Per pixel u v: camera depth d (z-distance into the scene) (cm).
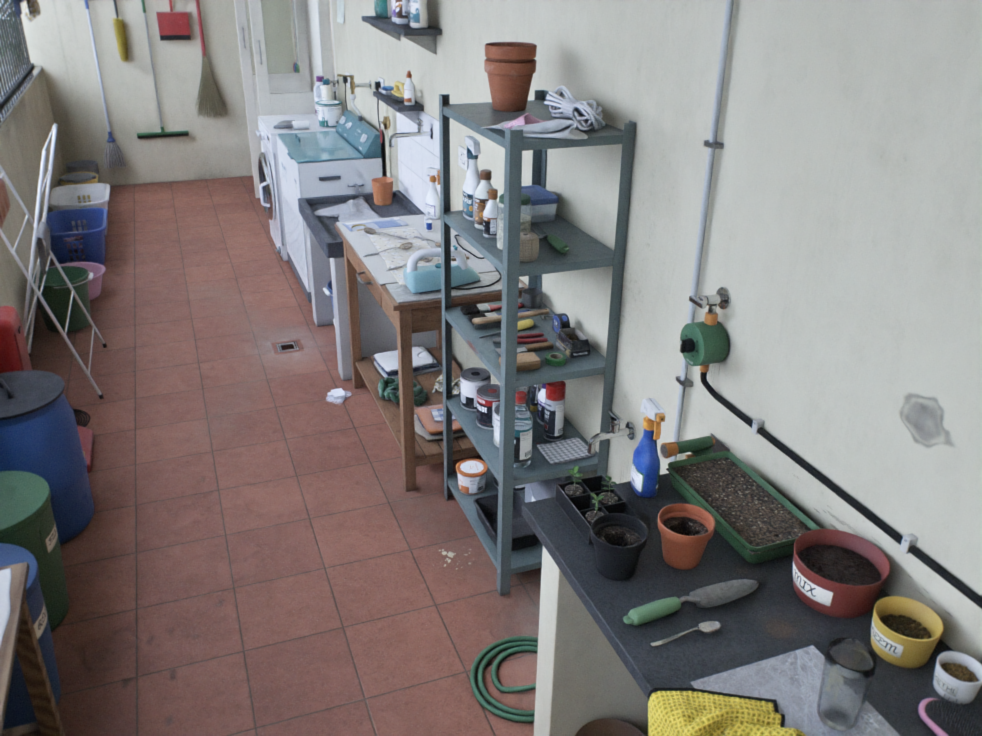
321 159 467.5
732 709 134.2
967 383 141.1
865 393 163.2
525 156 300.9
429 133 398.0
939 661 143.8
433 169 377.3
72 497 299.5
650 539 179.1
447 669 252.4
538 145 220.3
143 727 232.6
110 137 725.9
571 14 253.3
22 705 224.5
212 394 404.3
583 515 180.9
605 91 240.7
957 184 137.5
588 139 224.5
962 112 134.8
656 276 229.2
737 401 202.6
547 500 191.3
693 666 147.6
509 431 254.6
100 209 587.0
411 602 277.9
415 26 363.8
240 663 253.6
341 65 570.6
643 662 148.3
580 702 210.2
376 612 273.6
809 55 164.2
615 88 235.3
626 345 250.7
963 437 143.4
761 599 162.9
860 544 166.7
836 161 161.6
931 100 139.8
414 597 280.1
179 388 409.4
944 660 144.7
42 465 286.3
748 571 170.2
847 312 164.6
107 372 423.8
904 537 156.3
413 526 314.3
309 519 317.4
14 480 259.4
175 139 749.8
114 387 409.6
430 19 378.9
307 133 531.4
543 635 204.5
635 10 220.0
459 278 308.3
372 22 407.5
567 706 209.2
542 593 200.9
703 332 199.9
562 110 240.3
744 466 195.3
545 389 288.7
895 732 135.4
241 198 714.6
